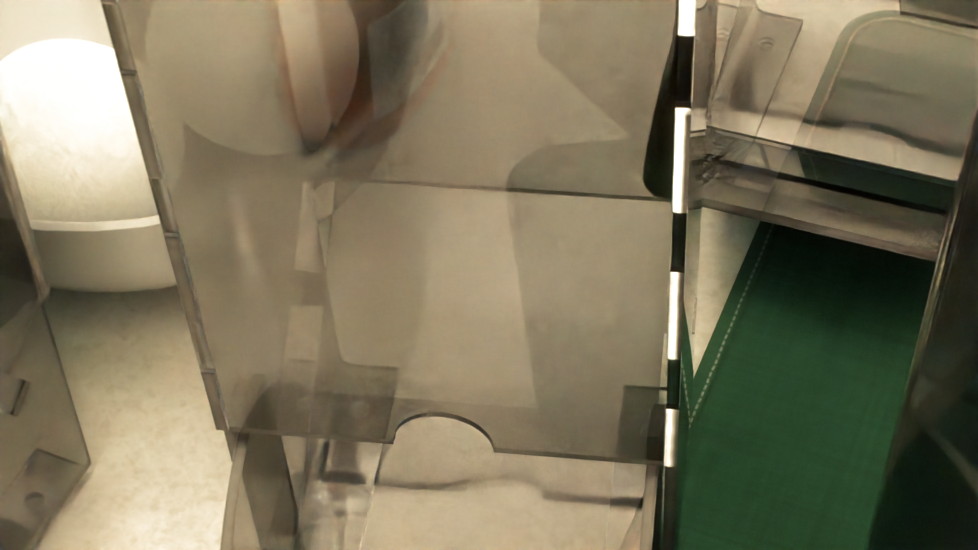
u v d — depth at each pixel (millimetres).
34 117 563
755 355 592
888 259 619
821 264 618
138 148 572
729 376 587
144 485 563
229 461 569
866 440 571
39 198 567
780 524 551
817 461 566
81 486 563
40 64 570
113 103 568
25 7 670
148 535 551
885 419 576
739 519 552
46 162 563
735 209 571
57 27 672
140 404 583
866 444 570
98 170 566
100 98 566
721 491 558
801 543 546
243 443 462
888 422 575
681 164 371
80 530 552
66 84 565
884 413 578
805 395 582
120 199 573
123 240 542
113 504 559
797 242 624
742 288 611
